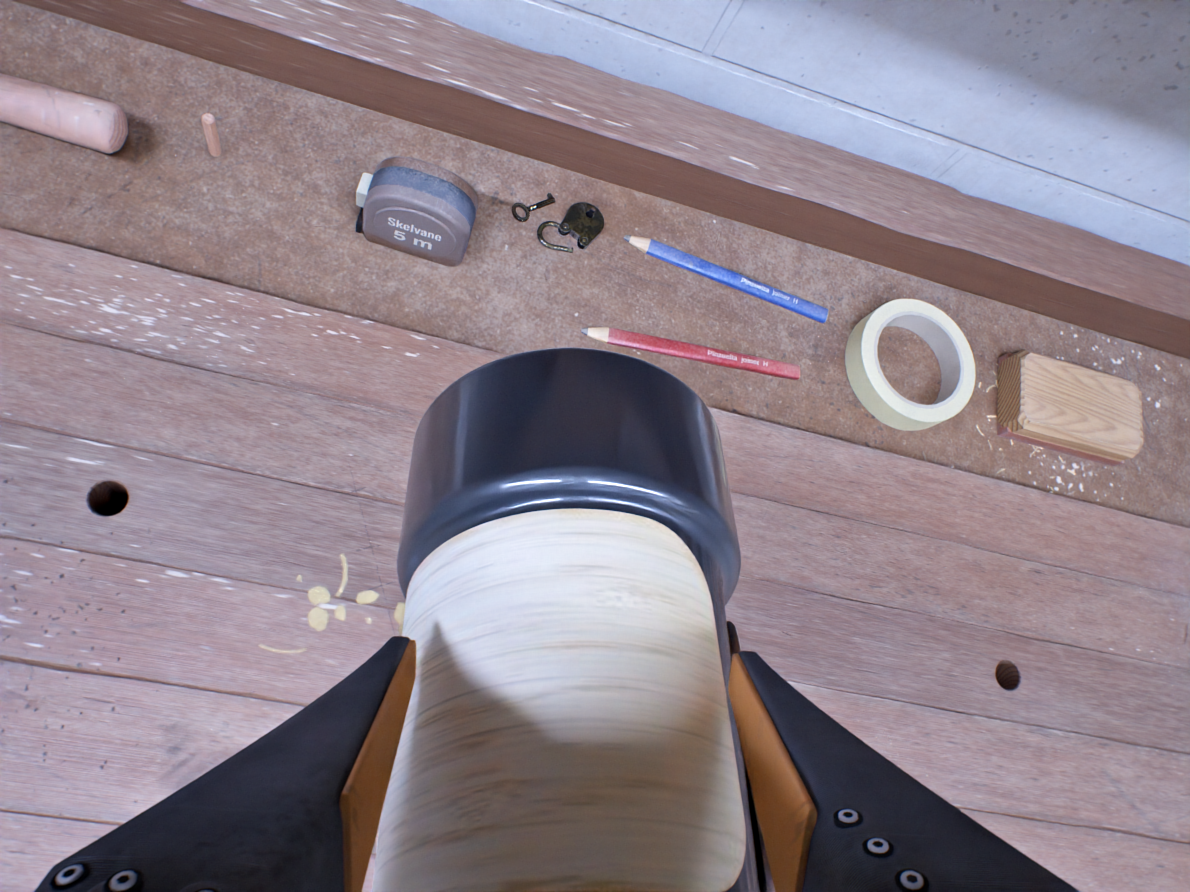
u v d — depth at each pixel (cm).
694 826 14.4
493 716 15.4
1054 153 68.8
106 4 58.4
